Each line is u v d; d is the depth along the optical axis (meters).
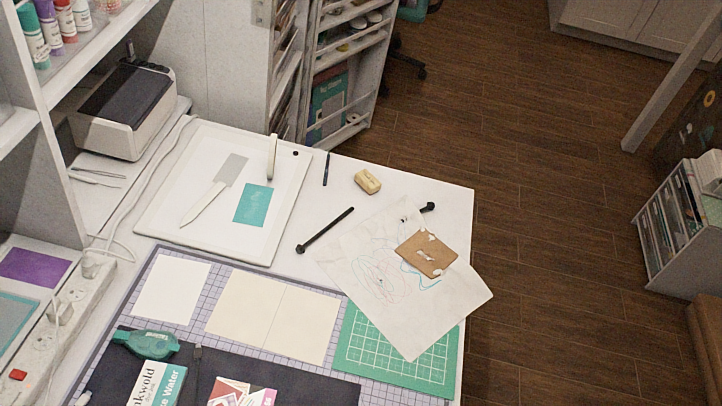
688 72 2.450
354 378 0.943
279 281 1.050
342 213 1.186
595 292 2.148
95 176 1.153
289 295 1.032
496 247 2.221
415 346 1.002
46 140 0.824
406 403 0.929
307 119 2.035
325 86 2.171
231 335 0.958
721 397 1.828
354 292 1.060
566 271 2.196
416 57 3.090
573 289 2.139
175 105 1.317
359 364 0.960
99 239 1.050
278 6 1.505
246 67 1.276
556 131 2.833
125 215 1.089
